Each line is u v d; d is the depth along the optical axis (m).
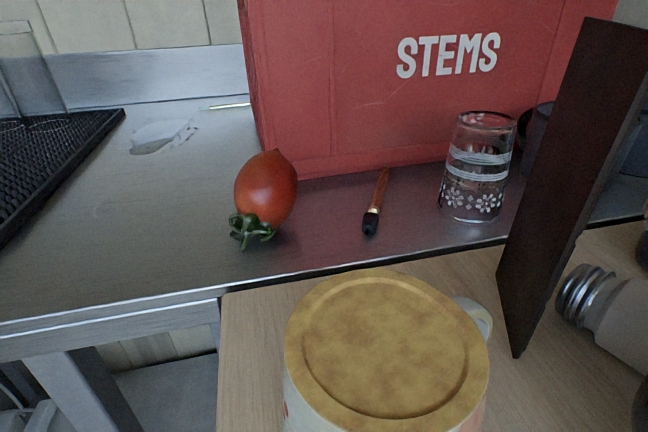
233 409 0.187
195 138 0.537
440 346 0.120
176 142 0.525
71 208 0.369
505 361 0.206
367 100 0.370
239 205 0.295
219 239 0.316
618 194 0.365
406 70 0.364
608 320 0.192
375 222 0.311
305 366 0.113
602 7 0.384
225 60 0.716
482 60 0.380
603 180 0.143
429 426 0.097
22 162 0.444
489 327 0.183
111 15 0.650
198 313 0.275
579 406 0.184
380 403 0.104
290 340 0.122
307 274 0.279
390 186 0.391
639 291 0.189
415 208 0.351
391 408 0.103
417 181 0.399
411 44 0.351
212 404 0.980
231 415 0.184
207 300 0.271
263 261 0.289
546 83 0.416
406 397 0.106
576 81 0.173
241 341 0.223
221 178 0.419
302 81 0.343
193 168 0.445
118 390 0.367
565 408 0.183
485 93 0.402
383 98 0.373
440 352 0.118
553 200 0.181
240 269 0.281
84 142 0.518
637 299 0.187
